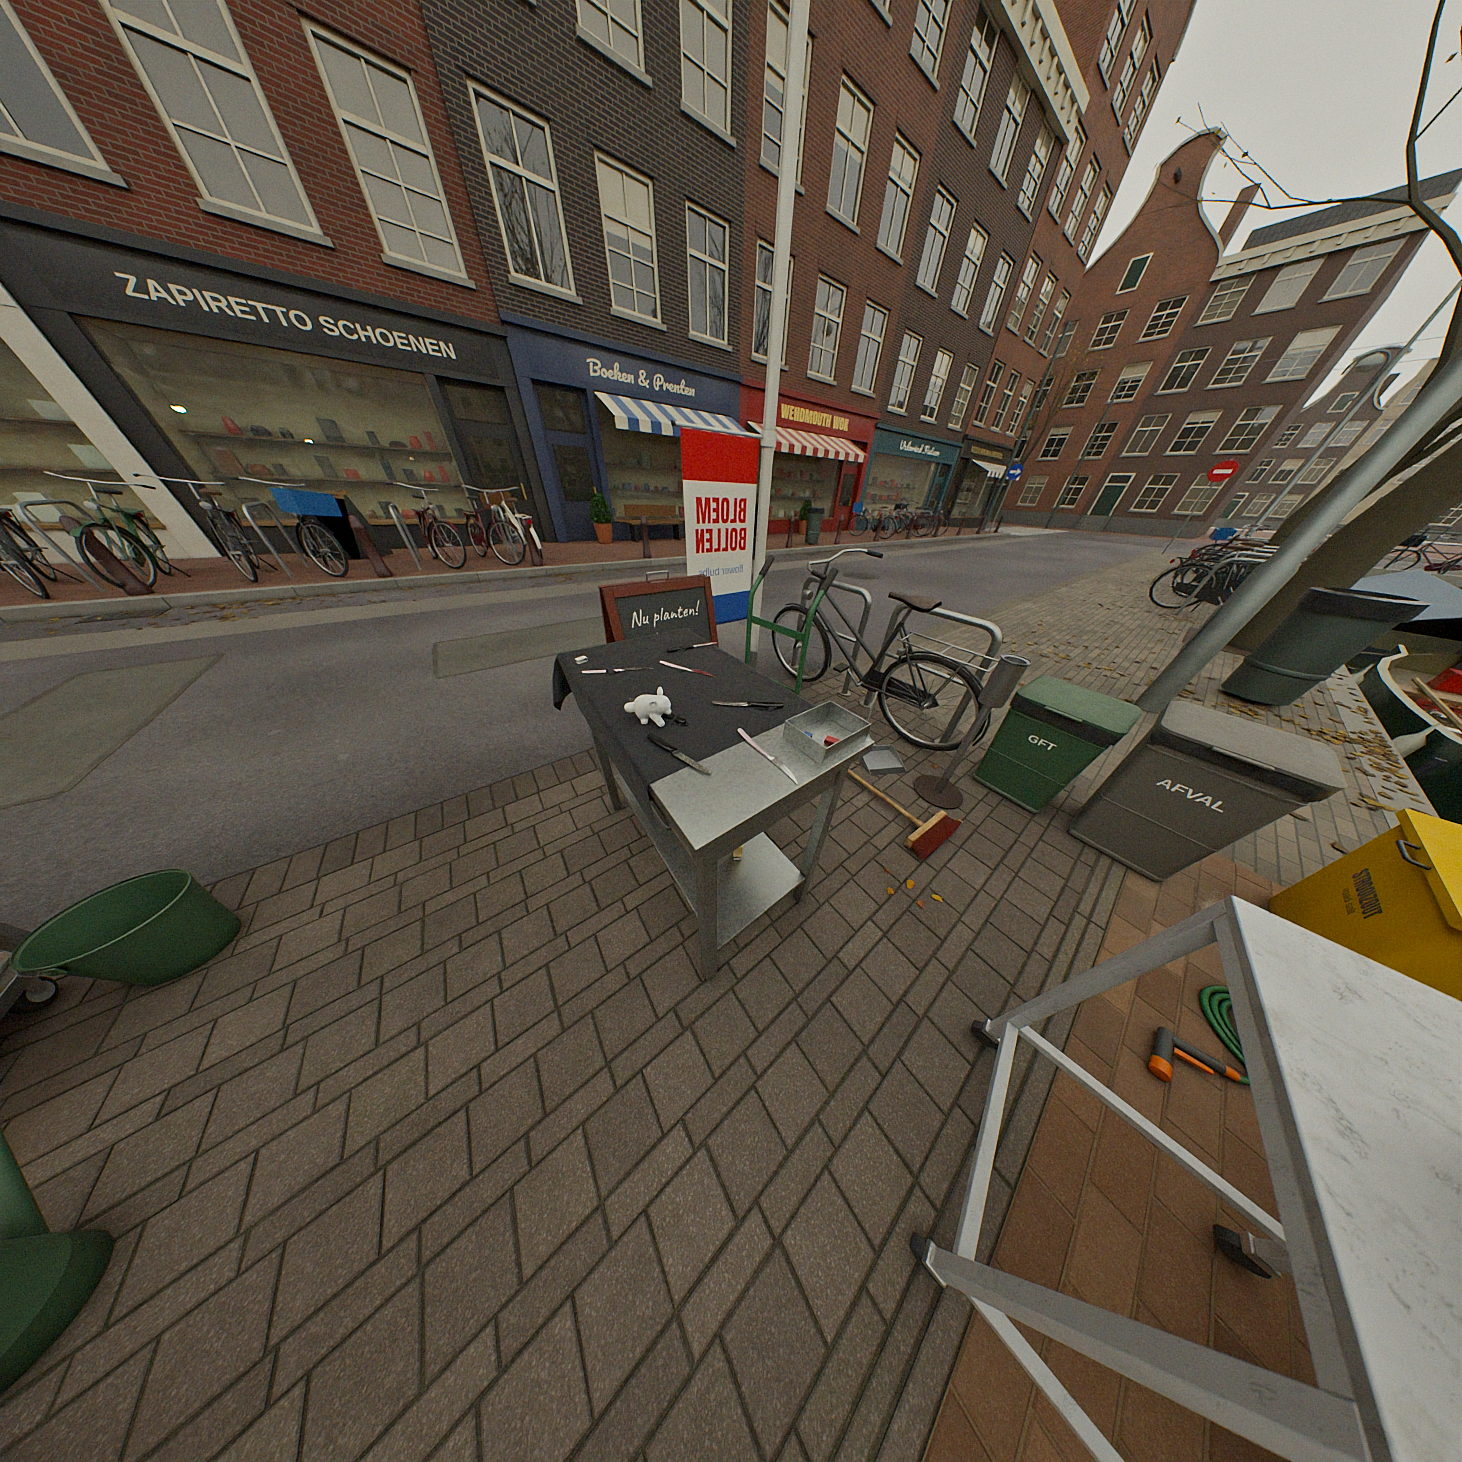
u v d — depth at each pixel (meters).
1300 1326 0.684
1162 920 1.348
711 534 1.999
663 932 1.243
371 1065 0.932
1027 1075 0.971
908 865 1.504
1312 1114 0.337
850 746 0.815
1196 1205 0.798
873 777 1.968
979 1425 0.599
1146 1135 0.765
